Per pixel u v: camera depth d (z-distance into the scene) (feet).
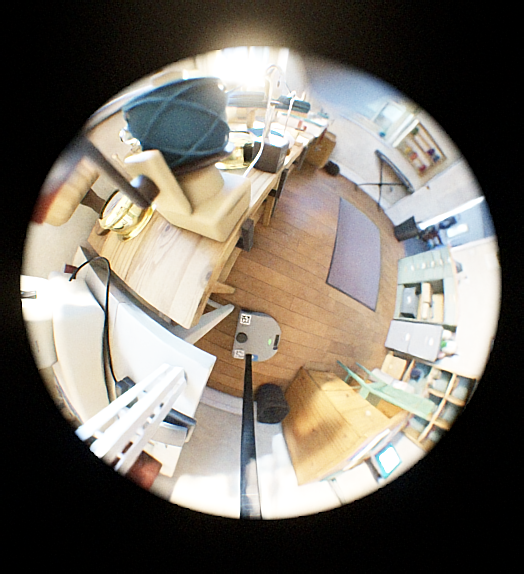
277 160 0.444
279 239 3.051
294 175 3.579
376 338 3.062
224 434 1.106
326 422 0.959
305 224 3.227
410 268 2.900
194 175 0.219
